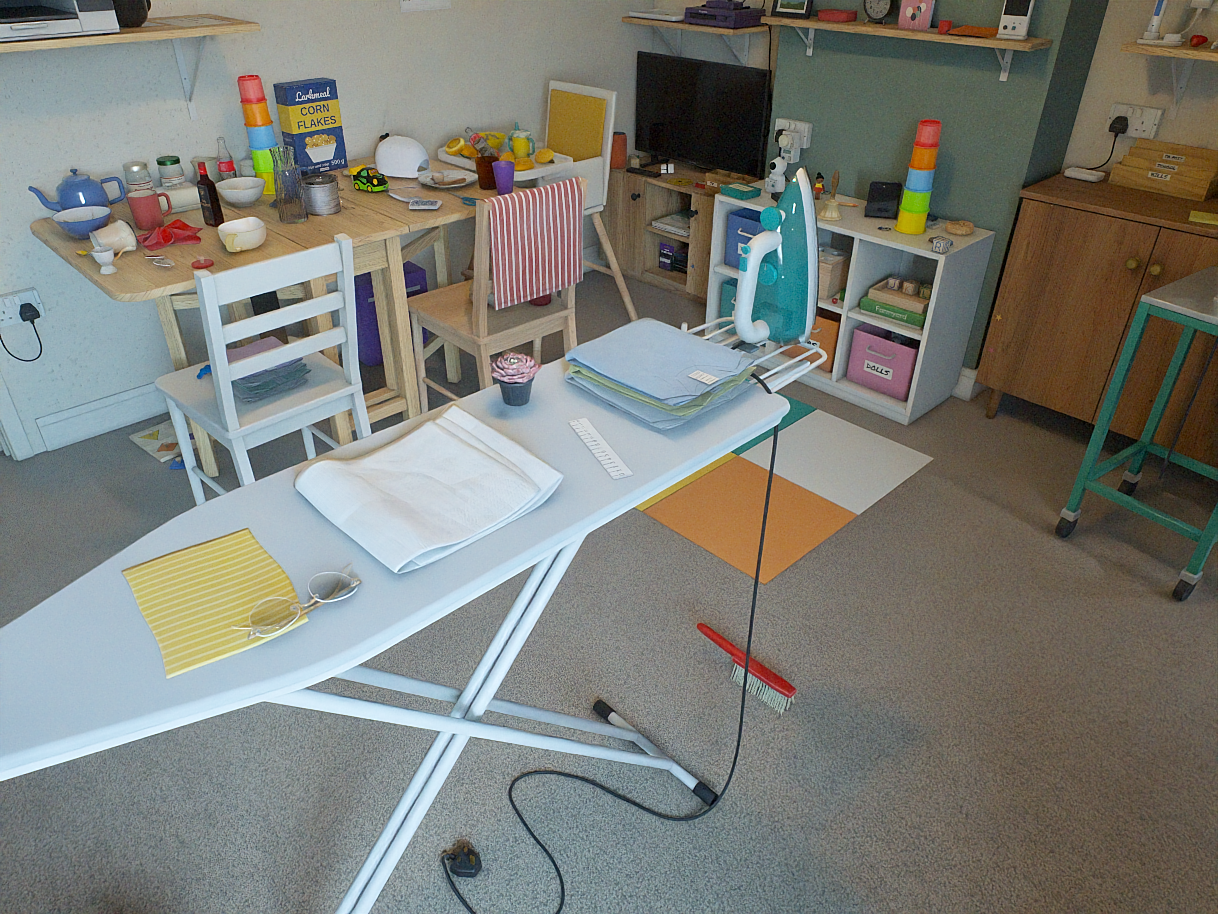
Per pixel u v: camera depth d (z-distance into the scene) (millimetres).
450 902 1569
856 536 2486
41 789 1766
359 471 1110
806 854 1651
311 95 2874
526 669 2048
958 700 1973
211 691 819
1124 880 1610
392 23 3108
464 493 1080
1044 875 1617
